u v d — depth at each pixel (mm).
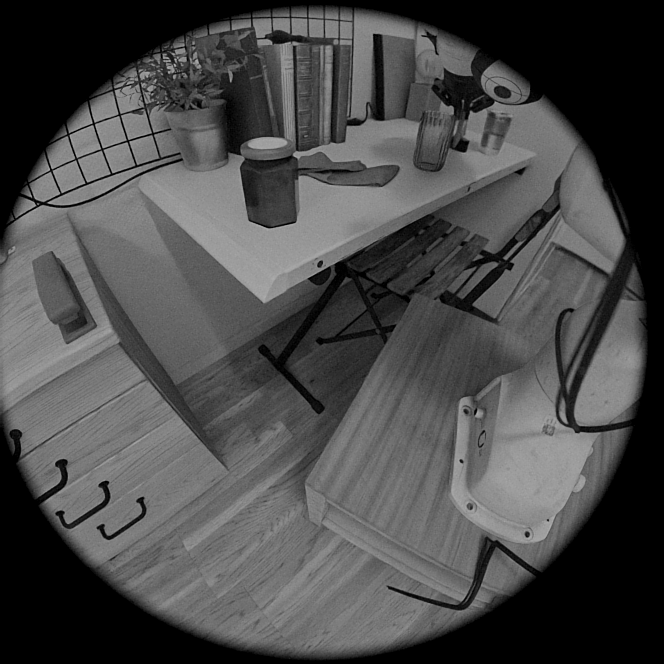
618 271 102
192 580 614
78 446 345
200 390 966
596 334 133
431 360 476
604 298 110
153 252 670
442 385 444
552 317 1214
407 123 816
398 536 311
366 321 1184
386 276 689
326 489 346
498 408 333
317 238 363
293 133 560
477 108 489
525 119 675
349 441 386
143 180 534
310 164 507
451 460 368
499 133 591
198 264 777
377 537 571
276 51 445
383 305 1247
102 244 577
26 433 276
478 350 490
